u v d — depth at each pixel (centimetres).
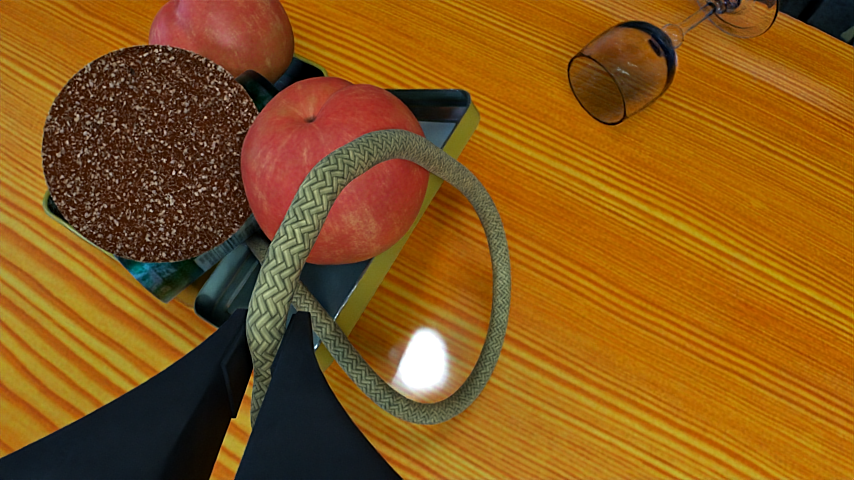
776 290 38.0
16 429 34.2
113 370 35.6
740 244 39.1
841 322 37.3
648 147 41.5
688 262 38.6
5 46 44.1
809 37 45.5
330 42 44.2
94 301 37.1
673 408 35.3
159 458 10.7
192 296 34.8
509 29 44.9
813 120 42.7
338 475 10.5
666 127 42.1
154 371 35.7
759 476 33.9
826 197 40.4
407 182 23.6
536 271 38.2
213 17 30.4
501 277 32.4
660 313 37.4
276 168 22.5
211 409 12.9
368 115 22.8
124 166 25.4
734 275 38.3
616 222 39.5
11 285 37.4
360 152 17.1
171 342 36.3
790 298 37.8
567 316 37.2
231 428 34.6
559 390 35.7
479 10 45.5
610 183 40.5
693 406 35.4
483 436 34.7
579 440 34.6
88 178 24.9
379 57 43.8
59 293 37.2
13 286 37.3
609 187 40.4
